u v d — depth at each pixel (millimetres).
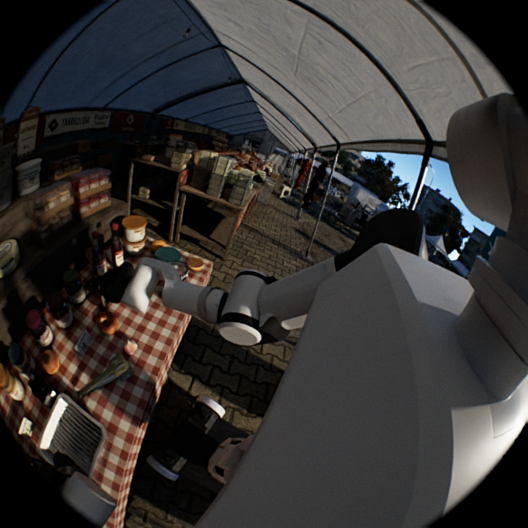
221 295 359
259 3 368
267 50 1023
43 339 283
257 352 1540
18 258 268
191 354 1296
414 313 55
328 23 348
